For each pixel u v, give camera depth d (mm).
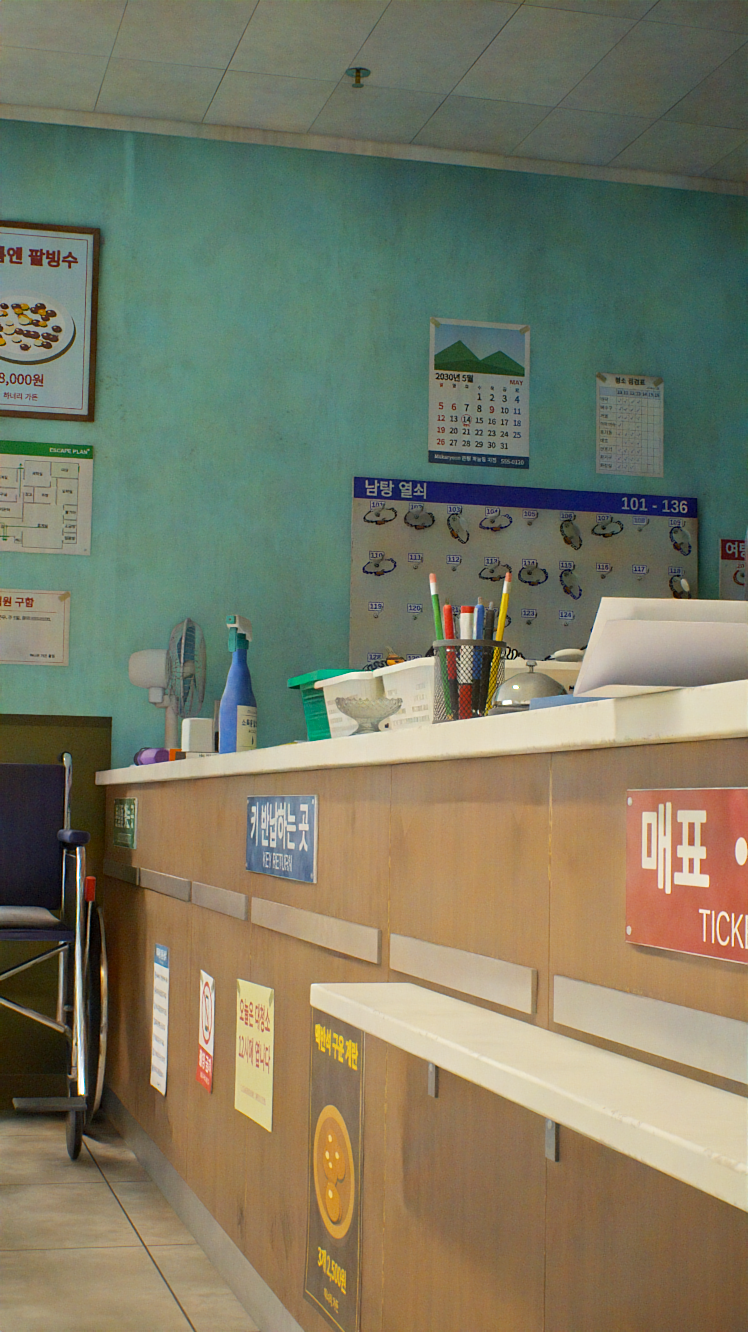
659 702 1378
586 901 1589
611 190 5557
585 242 5525
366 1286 2244
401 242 5383
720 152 5421
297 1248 2614
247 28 4610
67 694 5059
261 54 4770
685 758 1403
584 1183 1569
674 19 4510
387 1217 2164
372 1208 2230
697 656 1406
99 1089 4481
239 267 5259
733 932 1301
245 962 3057
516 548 5389
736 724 1251
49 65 4858
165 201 5219
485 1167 1825
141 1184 3998
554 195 5511
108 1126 4717
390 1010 1806
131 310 5174
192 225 5234
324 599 5254
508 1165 1759
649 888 1447
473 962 1866
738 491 5591
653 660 1410
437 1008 1831
